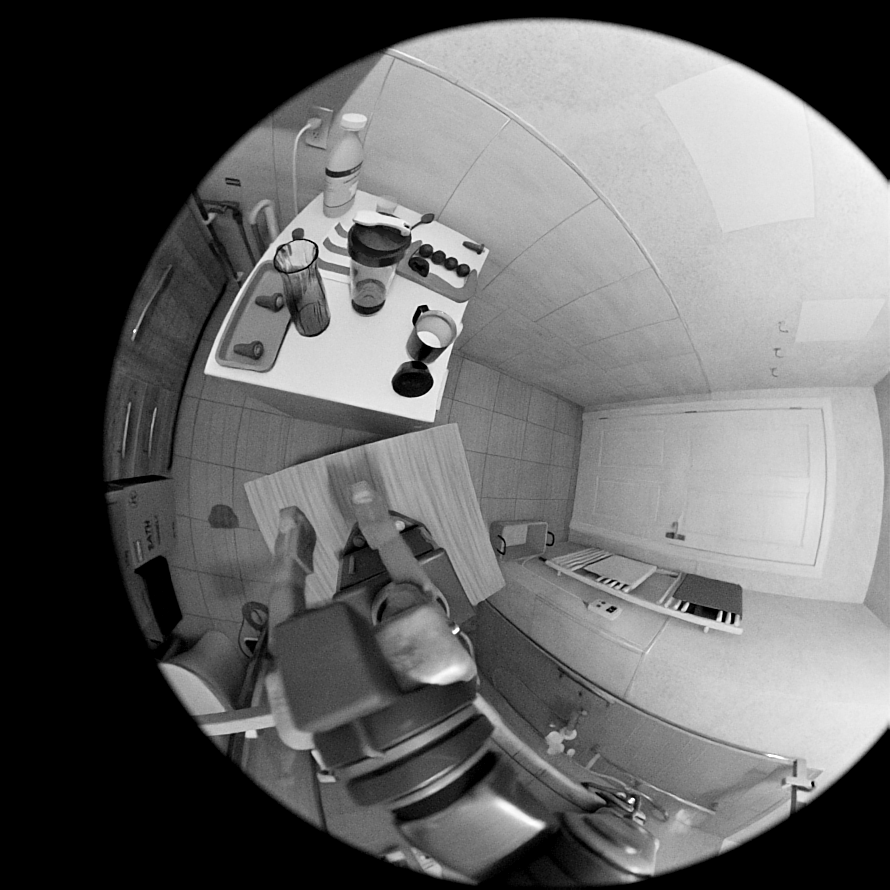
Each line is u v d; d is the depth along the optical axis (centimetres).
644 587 114.1
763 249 29.8
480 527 59.2
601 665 67.8
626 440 184.4
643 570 120.5
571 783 6.1
